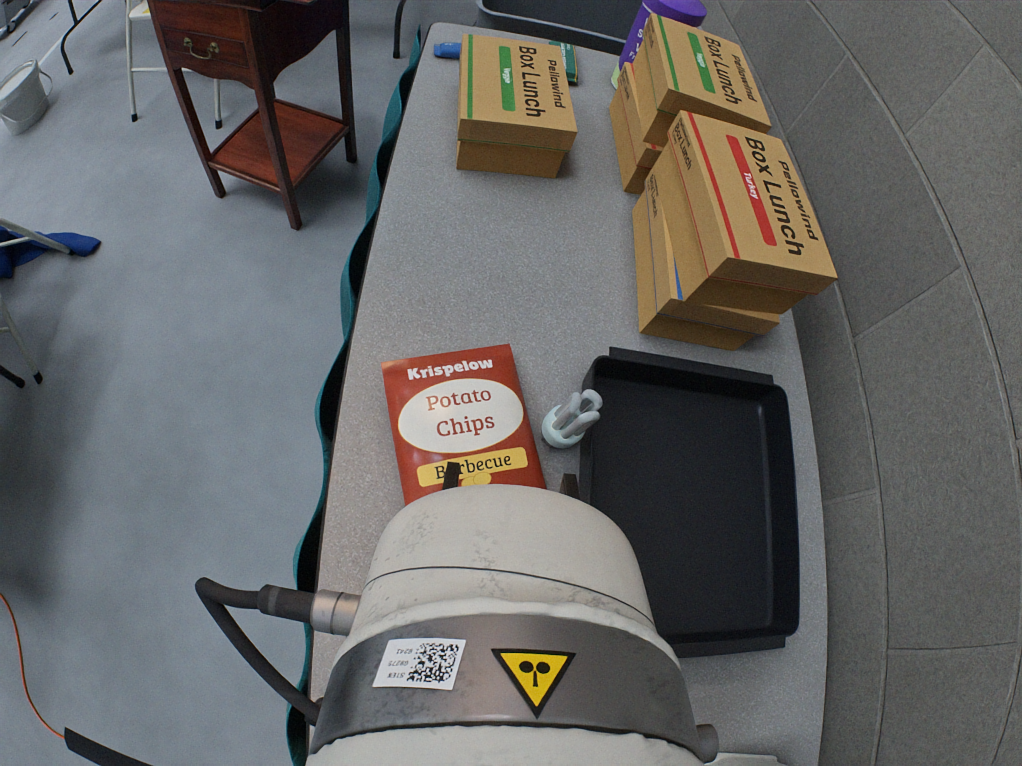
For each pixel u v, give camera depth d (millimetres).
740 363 615
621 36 1061
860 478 537
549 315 586
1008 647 256
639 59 644
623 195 684
